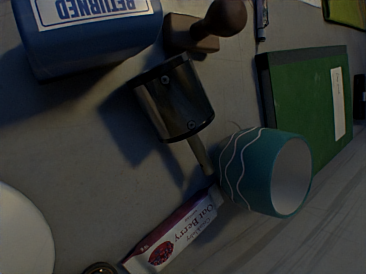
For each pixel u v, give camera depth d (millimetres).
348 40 474
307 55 317
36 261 137
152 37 119
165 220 211
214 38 213
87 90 168
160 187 211
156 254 193
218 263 246
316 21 373
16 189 140
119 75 182
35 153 150
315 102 339
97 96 173
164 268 219
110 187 184
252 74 276
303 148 215
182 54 152
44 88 151
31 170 149
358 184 330
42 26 79
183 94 154
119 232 190
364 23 517
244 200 199
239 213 279
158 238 195
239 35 259
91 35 94
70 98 162
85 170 171
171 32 187
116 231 188
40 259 139
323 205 304
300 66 306
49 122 155
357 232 234
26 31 76
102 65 154
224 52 247
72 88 162
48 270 145
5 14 131
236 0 155
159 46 201
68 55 97
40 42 82
